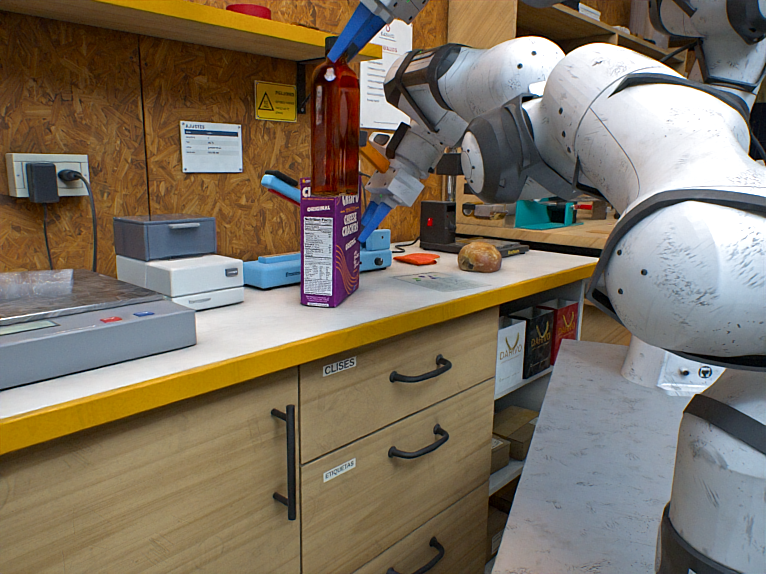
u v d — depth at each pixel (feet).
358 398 3.164
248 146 4.516
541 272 4.420
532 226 5.922
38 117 3.451
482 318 3.963
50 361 2.120
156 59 3.906
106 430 2.172
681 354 1.260
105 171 3.771
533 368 4.794
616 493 2.410
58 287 2.746
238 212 4.536
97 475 2.172
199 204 4.285
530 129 1.980
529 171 1.991
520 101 1.990
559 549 2.054
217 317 3.017
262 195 4.675
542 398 5.636
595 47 1.792
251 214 4.625
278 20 4.550
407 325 3.171
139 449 2.279
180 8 3.335
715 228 1.041
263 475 2.755
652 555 2.031
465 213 5.317
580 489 2.435
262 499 2.772
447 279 4.083
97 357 2.241
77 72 3.569
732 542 1.260
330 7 4.900
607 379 3.690
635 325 1.180
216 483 2.567
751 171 1.159
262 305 3.281
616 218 7.029
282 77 4.652
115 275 3.913
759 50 3.148
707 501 1.297
